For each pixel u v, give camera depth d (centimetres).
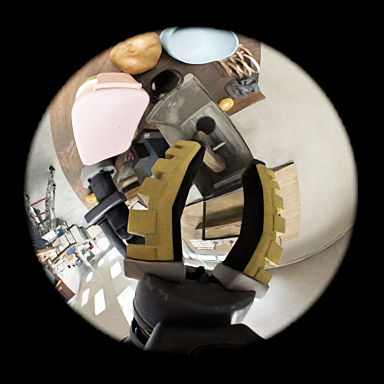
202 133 26.7
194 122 35.4
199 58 5.2
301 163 26.8
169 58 5.0
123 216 27.3
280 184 36.9
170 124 32.7
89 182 21.2
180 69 9.2
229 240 65.8
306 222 32.5
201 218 73.1
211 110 29.8
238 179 25.9
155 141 34.3
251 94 23.7
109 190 25.9
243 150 32.1
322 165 16.6
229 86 18.2
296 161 28.4
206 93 21.7
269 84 15.0
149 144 31.7
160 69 7.6
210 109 29.7
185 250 117.0
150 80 9.8
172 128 32.8
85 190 29.1
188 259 149.6
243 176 6.9
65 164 10.2
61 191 61.7
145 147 32.0
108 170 27.8
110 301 61.8
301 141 22.0
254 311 25.1
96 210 21.5
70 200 100.8
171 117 29.1
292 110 16.7
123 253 28.6
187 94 19.7
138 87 5.5
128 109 7.5
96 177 23.1
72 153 10.7
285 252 48.3
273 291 34.1
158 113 23.3
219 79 15.2
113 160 31.3
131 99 6.3
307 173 25.9
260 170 5.2
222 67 8.4
